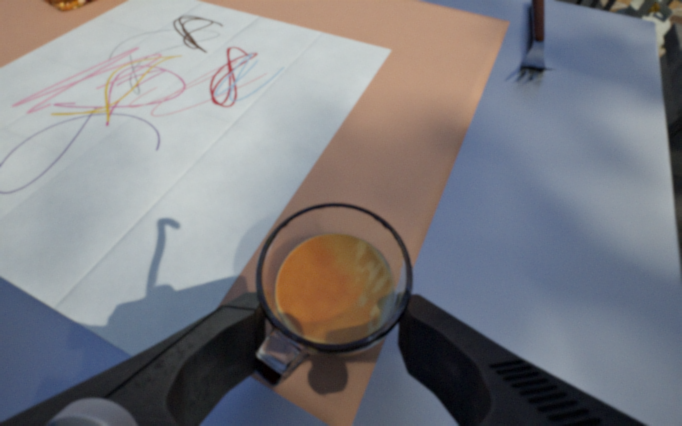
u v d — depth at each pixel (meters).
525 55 0.327
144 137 0.249
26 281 0.181
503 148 0.249
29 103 0.271
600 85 0.299
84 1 0.372
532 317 0.175
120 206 0.212
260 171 0.231
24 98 0.274
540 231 0.207
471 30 0.354
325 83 0.293
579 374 0.159
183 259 0.191
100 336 0.165
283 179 0.227
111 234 0.200
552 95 0.289
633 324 0.174
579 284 0.186
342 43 0.333
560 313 0.176
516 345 0.166
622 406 0.152
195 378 0.091
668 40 0.952
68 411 0.053
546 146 0.251
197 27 0.348
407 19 0.366
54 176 0.226
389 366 0.160
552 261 0.194
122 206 0.212
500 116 0.271
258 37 0.338
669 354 0.165
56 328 0.168
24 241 0.196
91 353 0.161
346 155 0.242
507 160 0.242
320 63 0.312
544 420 0.068
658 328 0.173
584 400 0.074
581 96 0.289
